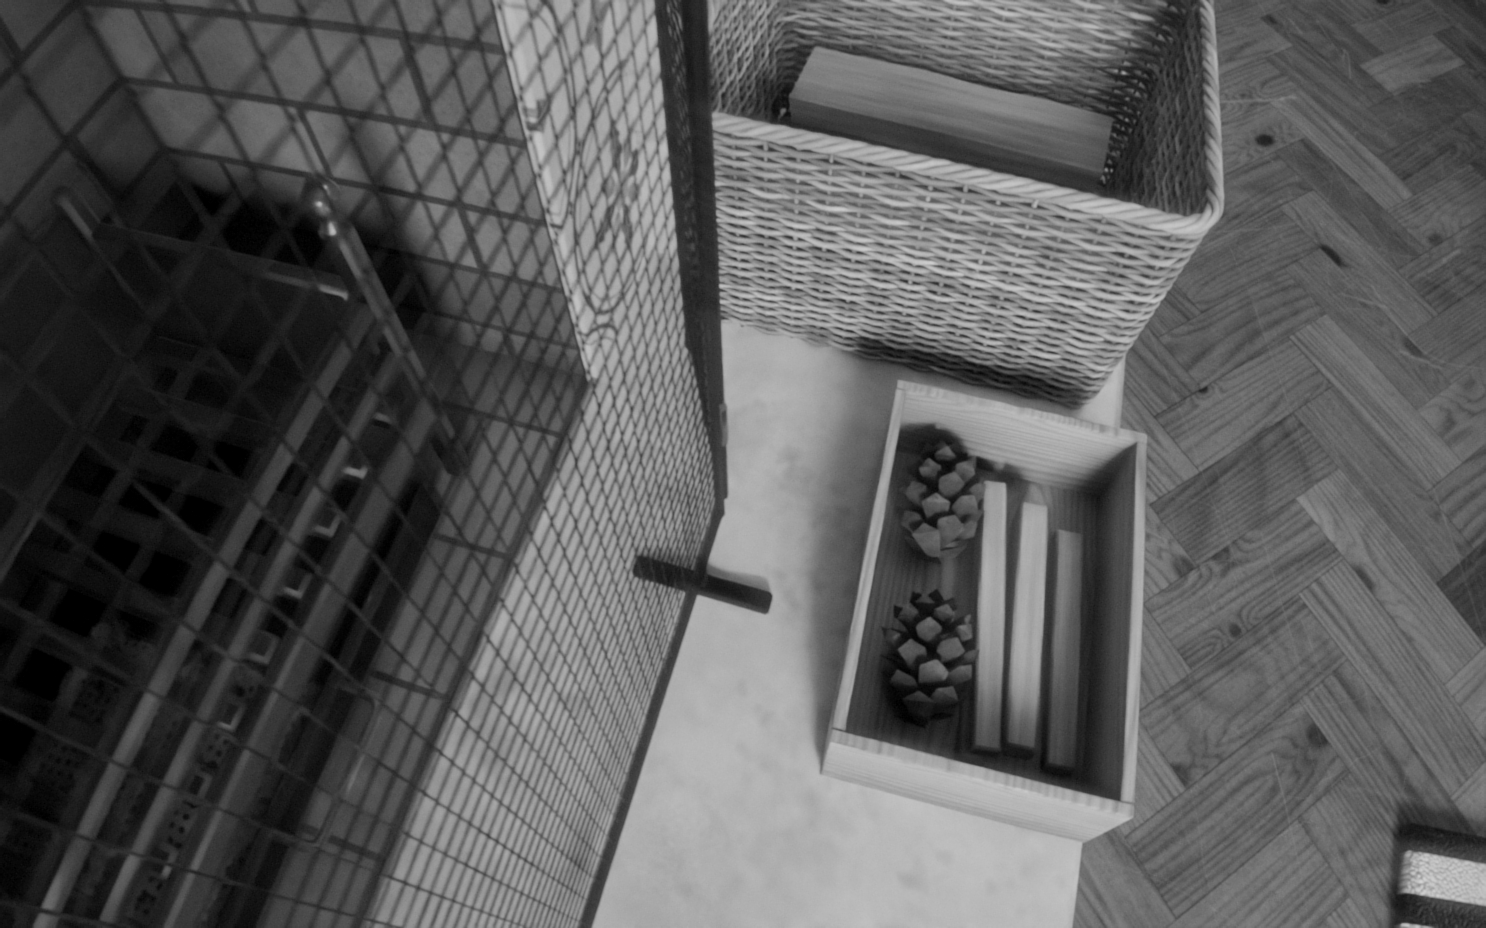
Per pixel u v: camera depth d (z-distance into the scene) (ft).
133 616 2.104
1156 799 2.007
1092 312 2.044
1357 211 2.918
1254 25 3.424
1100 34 2.445
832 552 2.198
